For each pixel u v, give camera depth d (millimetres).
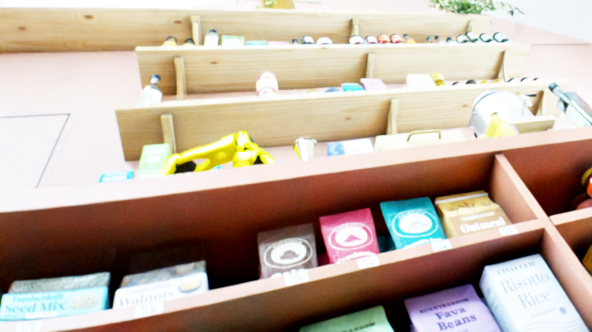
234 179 758
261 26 2242
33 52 1900
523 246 815
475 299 743
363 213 838
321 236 889
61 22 1890
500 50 2422
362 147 1508
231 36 1995
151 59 1738
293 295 634
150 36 2062
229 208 767
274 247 756
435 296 734
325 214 863
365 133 1833
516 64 2521
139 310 551
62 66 1865
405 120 1883
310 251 763
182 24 2091
